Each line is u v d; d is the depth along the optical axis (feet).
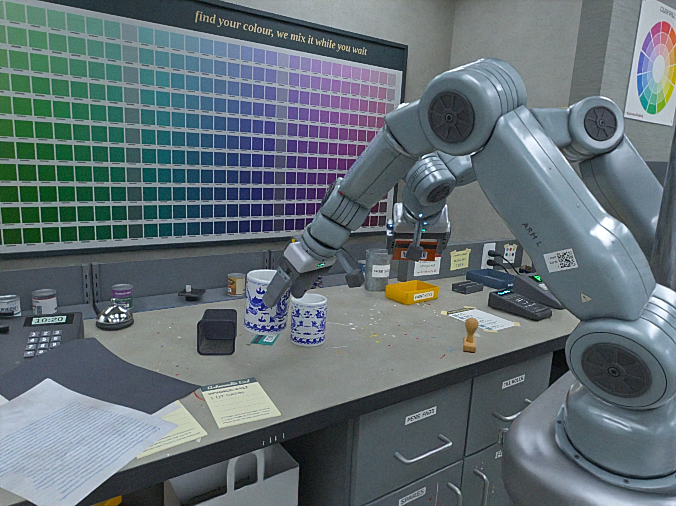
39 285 8.268
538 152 1.650
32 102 7.914
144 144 9.021
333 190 2.427
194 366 3.191
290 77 10.463
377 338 3.860
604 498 1.743
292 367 3.253
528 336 4.085
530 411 2.332
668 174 2.108
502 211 1.752
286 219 11.072
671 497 1.719
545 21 10.846
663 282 2.134
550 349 4.074
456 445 3.632
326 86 11.016
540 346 3.972
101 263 8.794
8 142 7.831
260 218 10.688
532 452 2.000
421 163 2.403
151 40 8.756
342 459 3.114
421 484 3.474
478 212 12.752
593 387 1.743
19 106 7.825
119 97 8.633
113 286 8.510
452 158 2.448
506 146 1.632
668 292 1.711
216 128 9.744
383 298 4.980
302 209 11.267
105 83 8.465
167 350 3.421
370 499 3.187
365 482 3.127
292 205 11.093
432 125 1.762
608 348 1.625
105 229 8.911
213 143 9.766
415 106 1.840
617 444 1.732
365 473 3.111
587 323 1.675
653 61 6.447
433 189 2.380
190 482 3.296
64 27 7.971
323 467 3.321
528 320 4.512
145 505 3.719
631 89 6.255
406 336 3.937
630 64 6.152
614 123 2.483
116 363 3.126
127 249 9.153
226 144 9.926
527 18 11.205
